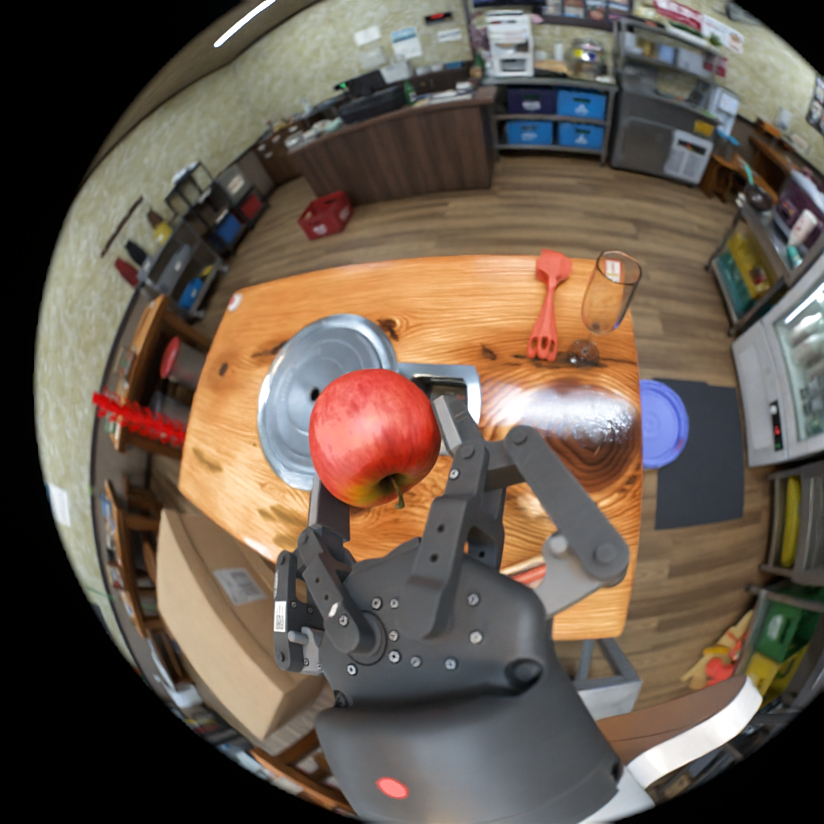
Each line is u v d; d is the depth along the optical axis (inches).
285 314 23.29
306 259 69.42
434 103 43.38
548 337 18.17
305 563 3.28
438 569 2.51
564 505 2.75
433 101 42.89
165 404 41.37
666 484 38.86
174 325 46.22
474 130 51.16
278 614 2.57
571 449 16.20
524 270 21.27
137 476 43.25
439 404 5.00
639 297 51.65
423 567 2.57
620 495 14.84
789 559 22.57
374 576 2.88
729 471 37.33
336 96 72.03
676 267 53.74
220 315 69.54
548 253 20.18
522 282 20.85
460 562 2.65
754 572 28.60
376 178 65.27
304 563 3.52
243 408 20.11
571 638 11.89
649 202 63.16
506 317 19.86
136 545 30.96
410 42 50.91
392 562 2.97
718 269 47.45
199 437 19.81
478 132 51.69
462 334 19.75
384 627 2.28
